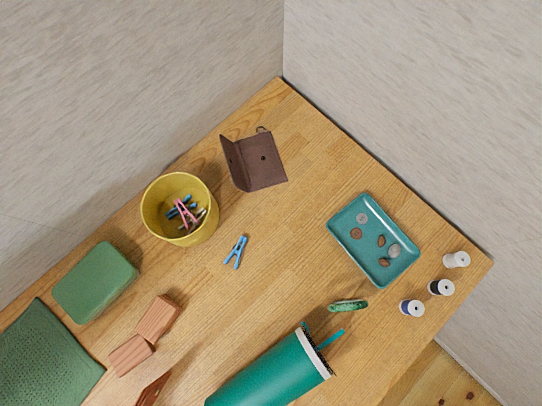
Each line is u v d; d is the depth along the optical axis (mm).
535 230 466
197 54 465
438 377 1277
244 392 451
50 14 289
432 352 1303
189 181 574
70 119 385
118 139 472
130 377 528
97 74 368
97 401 519
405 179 633
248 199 609
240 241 577
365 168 622
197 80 507
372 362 527
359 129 630
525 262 535
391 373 522
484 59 344
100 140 447
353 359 529
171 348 539
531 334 692
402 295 556
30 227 468
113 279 527
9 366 532
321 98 654
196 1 396
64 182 453
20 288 559
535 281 551
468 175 490
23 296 567
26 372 529
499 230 527
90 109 396
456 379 1274
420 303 511
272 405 445
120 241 591
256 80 641
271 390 444
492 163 438
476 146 438
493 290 680
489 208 507
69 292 522
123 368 515
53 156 406
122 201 600
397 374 522
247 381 459
